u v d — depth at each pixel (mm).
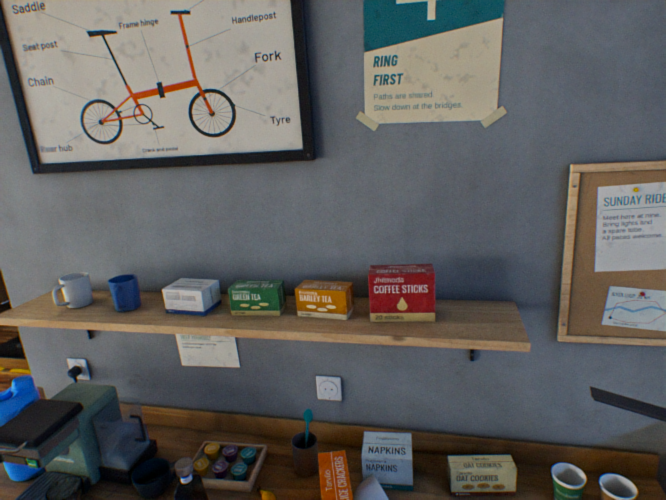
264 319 1119
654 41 908
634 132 962
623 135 968
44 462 1096
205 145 1186
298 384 1346
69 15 1170
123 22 1142
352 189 1138
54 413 1179
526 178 1037
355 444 1346
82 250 1388
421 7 985
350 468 1263
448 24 983
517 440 1227
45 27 1195
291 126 1119
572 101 972
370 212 1144
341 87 1073
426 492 1165
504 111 1006
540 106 988
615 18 912
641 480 1155
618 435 1163
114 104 1213
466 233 1104
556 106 981
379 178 1115
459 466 1132
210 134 1174
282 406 1383
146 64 1160
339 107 1088
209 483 1221
